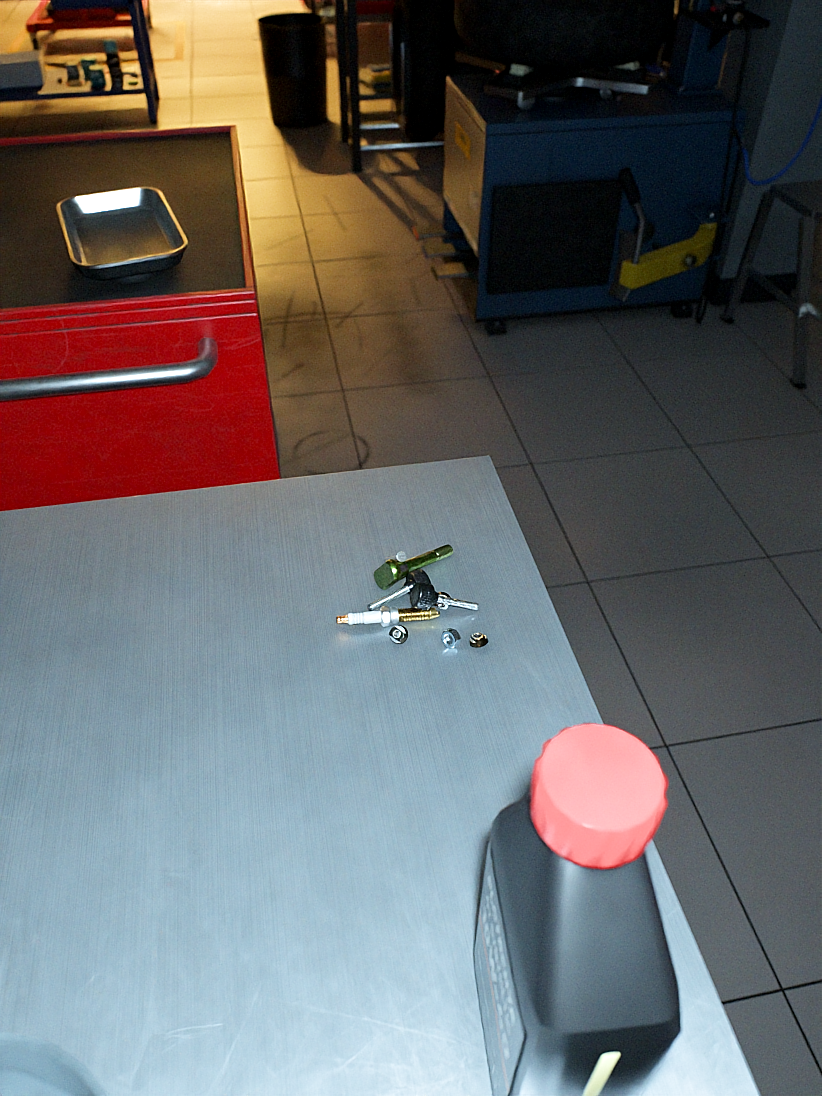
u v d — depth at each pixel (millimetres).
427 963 463
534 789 305
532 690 599
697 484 2209
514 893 330
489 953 386
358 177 3826
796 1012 1274
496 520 733
